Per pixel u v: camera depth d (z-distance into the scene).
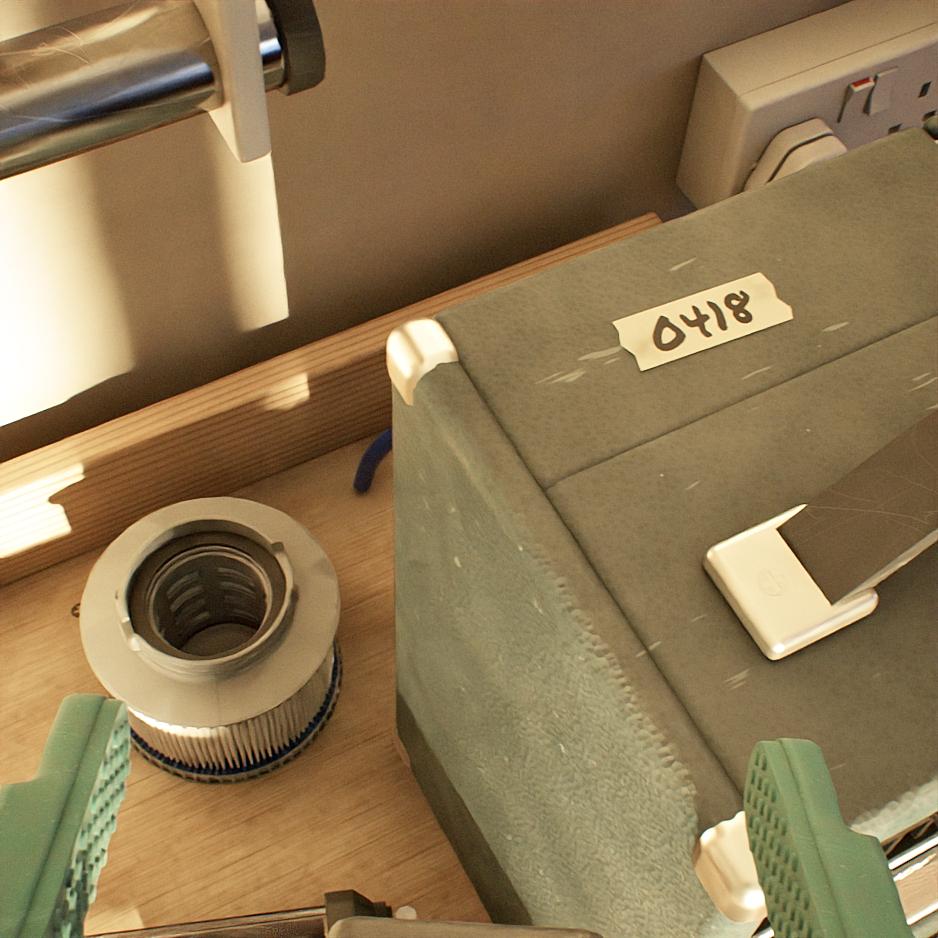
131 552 0.630
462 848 0.598
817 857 0.232
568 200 0.738
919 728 0.346
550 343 0.404
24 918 0.206
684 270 0.420
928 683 0.353
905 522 0.350
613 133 0.713
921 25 0.714
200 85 0.294
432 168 0.668
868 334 0.409
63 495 0.660
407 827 0.639
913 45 0.706
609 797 0.384
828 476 0.384
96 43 0.285
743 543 0.362
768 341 0.407
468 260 0.736
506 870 0.537
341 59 0.590
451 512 0.416
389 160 0.650
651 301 0.413
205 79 0.294
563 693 0.385
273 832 0.636
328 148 0.626
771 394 0.397
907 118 0.752
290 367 0.682
